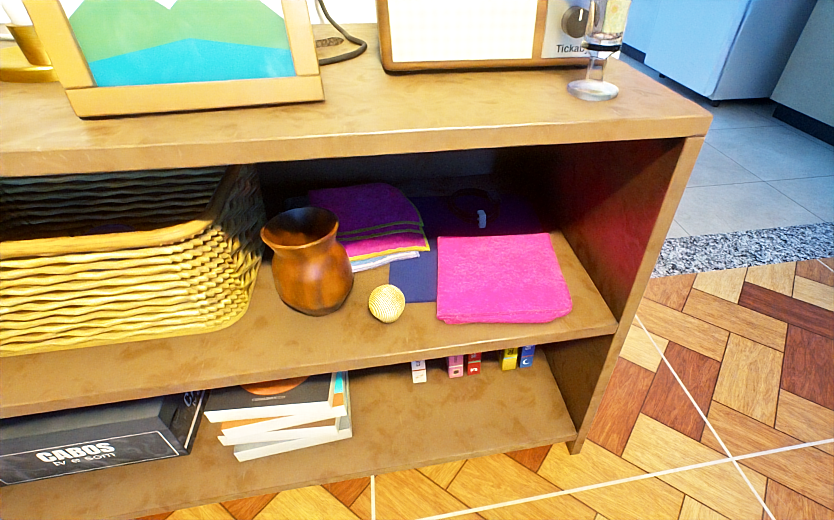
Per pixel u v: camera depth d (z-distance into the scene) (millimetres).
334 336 467
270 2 301
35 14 267
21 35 358
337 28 523
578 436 659
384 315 464
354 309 499
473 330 478
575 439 667
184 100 306
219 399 569
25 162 266
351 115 317
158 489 579
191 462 608
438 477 669
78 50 280
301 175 703
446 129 304
